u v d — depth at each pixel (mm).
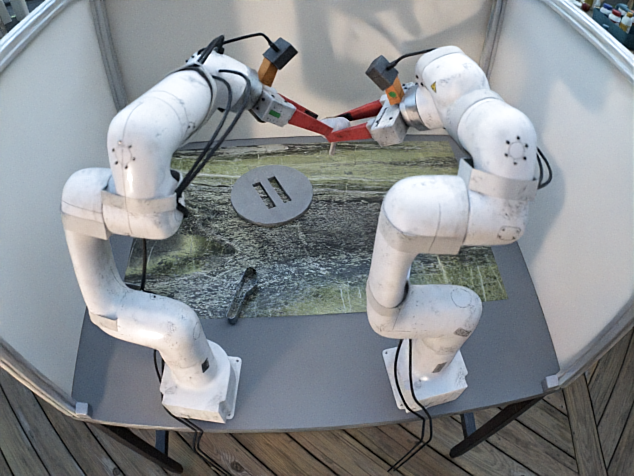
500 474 1310
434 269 981
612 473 1237
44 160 724
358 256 1003
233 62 620
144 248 595
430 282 959
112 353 829
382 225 495
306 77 1125
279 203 1086
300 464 1372
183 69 529
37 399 1450
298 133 1270
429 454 1388
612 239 642
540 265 919
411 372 703
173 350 591
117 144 421
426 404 751
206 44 1020
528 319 894
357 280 961
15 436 1307
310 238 1034
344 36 1036
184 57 1041
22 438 1307
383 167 1197
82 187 474
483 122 439
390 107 707
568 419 1428
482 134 439
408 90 671
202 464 1353
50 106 731
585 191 725
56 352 727
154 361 758
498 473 1313
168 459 1198
